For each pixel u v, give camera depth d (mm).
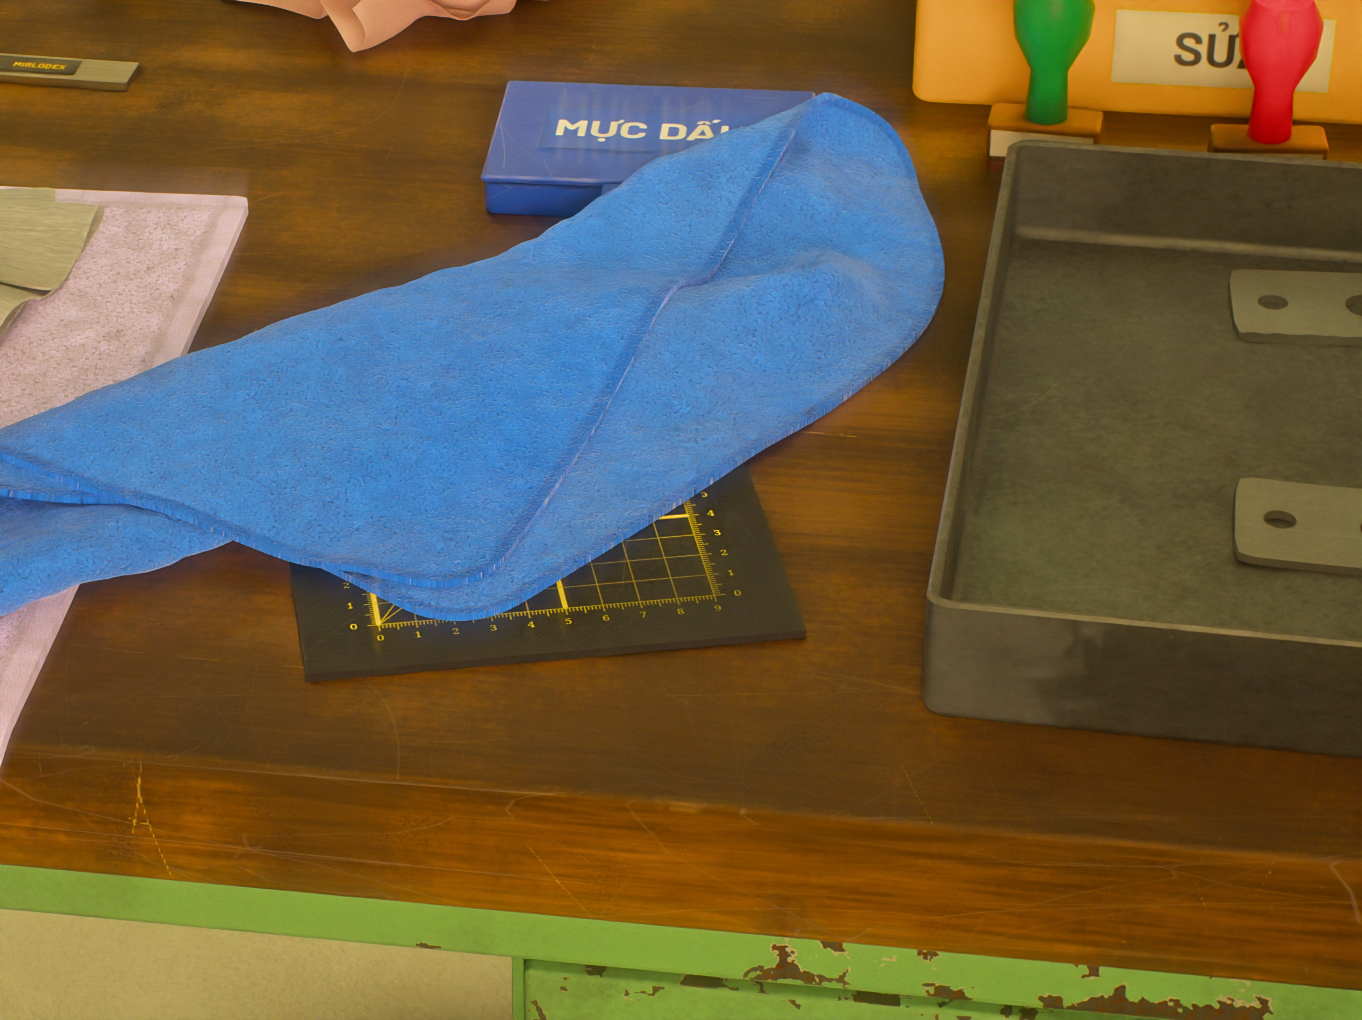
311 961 1735
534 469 1009
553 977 968
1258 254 1106
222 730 923
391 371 1037
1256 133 1138
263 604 971
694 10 1277
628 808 895
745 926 908
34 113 1226
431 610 956
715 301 1069
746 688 931
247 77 1244
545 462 1012
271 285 1119
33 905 989
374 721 924
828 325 1071
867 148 1161
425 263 1128
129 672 946
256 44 1266
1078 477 1003
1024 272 1102
